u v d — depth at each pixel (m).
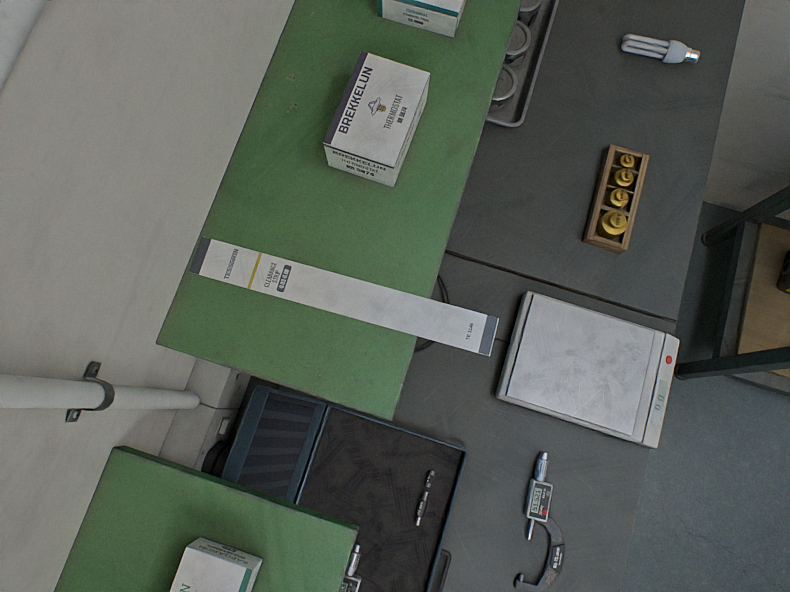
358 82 0.554
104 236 0.416
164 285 0.535
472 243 0.990
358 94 0.551
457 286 0.973
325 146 0.548
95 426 0.489
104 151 0.385
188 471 0.531
